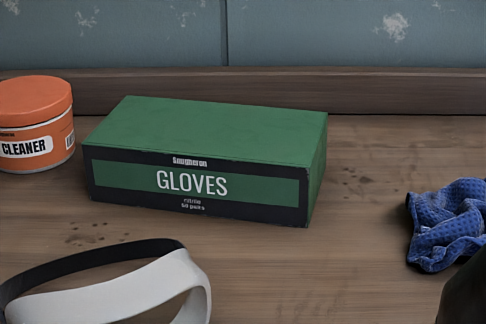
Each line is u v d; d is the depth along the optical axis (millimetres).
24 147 741
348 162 773
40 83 790
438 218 628
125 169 678
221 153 652
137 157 667
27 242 646
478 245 582
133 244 608
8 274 603
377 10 838
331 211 687
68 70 876
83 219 681
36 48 876
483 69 859
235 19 850
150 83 864
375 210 687
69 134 780
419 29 848
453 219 597
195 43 867
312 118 714
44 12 850
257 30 856
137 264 616
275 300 571
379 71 853
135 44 870
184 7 844
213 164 650
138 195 690
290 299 572
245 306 565
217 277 599
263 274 602
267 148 659
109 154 674
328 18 845
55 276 596
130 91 871
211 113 729
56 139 759
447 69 859
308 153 649
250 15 847
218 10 845
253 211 666
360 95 864
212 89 866
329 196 711
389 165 765
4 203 708
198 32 860
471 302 296
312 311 558
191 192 673
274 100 871
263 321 548
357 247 633
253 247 637
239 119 715
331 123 860
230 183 656
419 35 852
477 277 297
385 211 685
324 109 876
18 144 738
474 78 846
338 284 587
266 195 653
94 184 697
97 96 875
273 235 653
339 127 850
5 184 742
